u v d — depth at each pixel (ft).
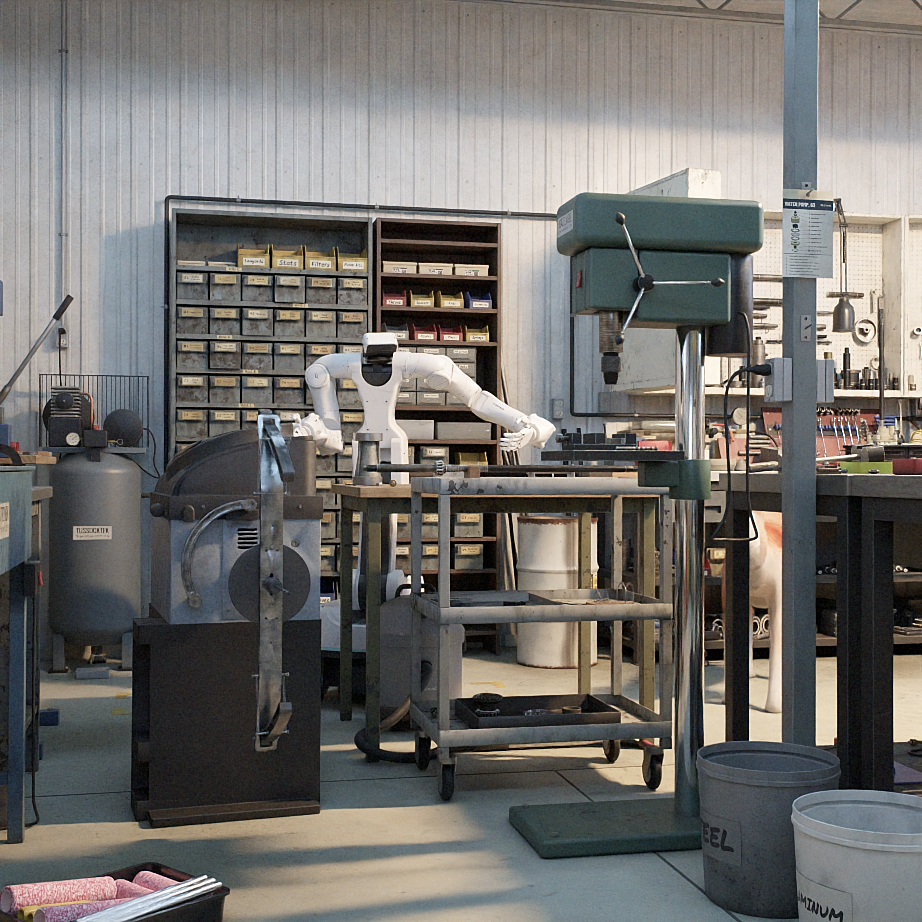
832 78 22.659
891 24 20.126
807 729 9.776
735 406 22.265
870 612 9.172
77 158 19.931
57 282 19.861
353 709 15.785
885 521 9.161
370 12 20.895
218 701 11.011
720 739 14.137
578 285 10.351
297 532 11.247
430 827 10.642
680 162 22.061
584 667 15.708
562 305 21.593
